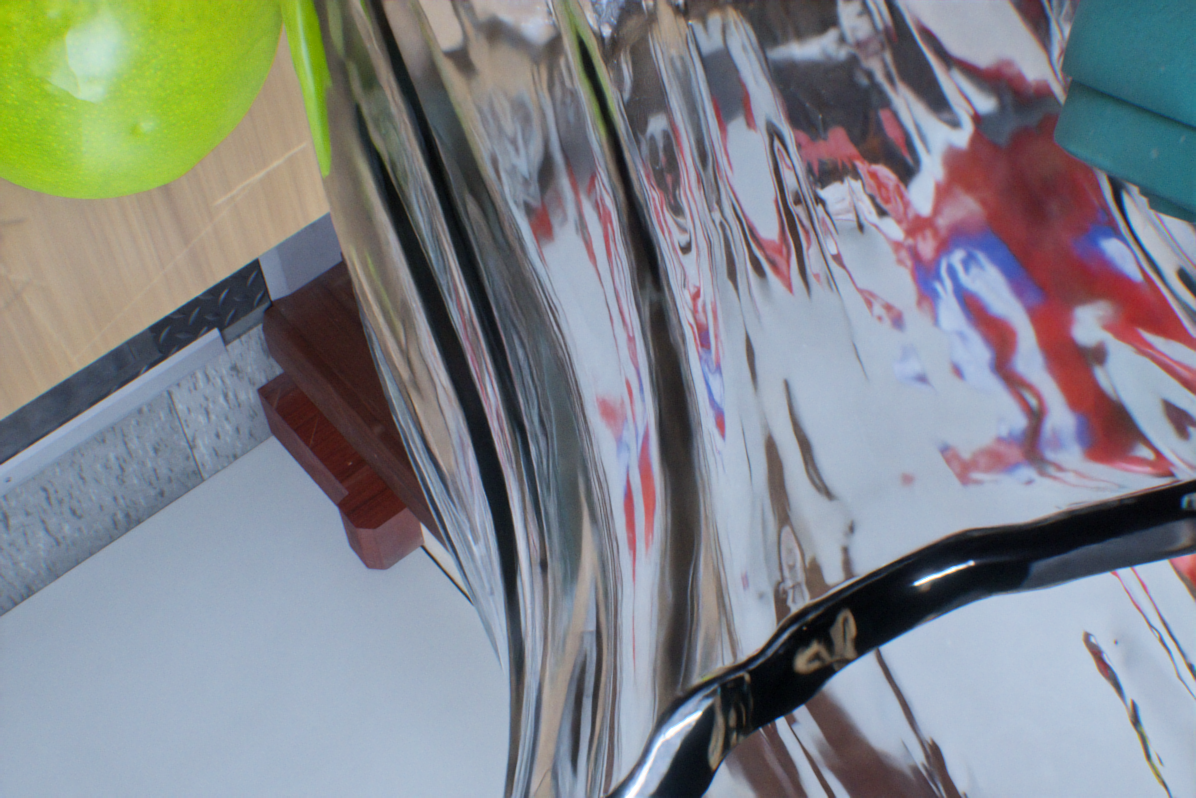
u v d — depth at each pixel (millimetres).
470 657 2049
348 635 2068
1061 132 109
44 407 1932
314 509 2140
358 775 1995
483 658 2048
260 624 2079
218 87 341
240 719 2030
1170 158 99
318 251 2036
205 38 333
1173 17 100
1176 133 99
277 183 457
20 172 348
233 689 2046
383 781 1990
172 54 331
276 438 2177
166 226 445
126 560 2123
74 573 2119
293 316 2037
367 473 2066
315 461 2093
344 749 2009
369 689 2038
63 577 2117
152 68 331
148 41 328
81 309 445
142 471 2092
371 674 2046
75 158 341
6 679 2065
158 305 459
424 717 2020
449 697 2029
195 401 2074
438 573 2096
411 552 2103
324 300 2044
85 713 2042
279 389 2120
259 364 2099
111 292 447
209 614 2088
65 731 2034
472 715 2019
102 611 2096
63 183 349
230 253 462
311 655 2059
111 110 334
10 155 343
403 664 2049
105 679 2059
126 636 2081
